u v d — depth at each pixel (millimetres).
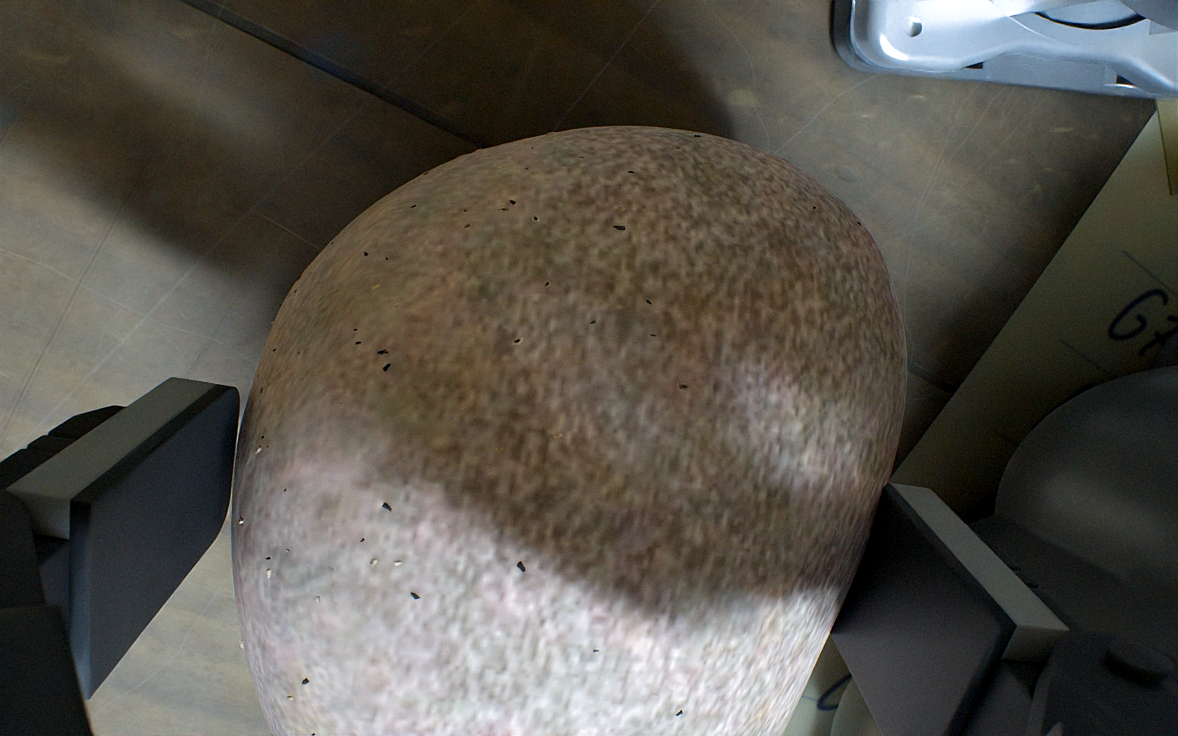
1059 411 175
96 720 162
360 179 149
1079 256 196
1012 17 160
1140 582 133
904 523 97
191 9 134
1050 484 160
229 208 145
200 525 98
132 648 160
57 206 137
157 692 164
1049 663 69
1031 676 73
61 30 130
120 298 143
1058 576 145
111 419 84
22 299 139
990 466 205
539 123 155
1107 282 201
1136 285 203
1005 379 199
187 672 165
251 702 170
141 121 137
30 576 55
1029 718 66
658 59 158
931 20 156
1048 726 58
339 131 146
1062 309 199
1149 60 172
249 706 170
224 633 165
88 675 72
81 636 71
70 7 129
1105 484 148
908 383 192
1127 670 66
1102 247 197
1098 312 202
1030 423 205
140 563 81
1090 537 146
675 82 160
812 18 163
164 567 88
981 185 184
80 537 68
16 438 145
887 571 98
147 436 82
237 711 170
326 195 148
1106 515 144
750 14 160
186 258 145
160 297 145
